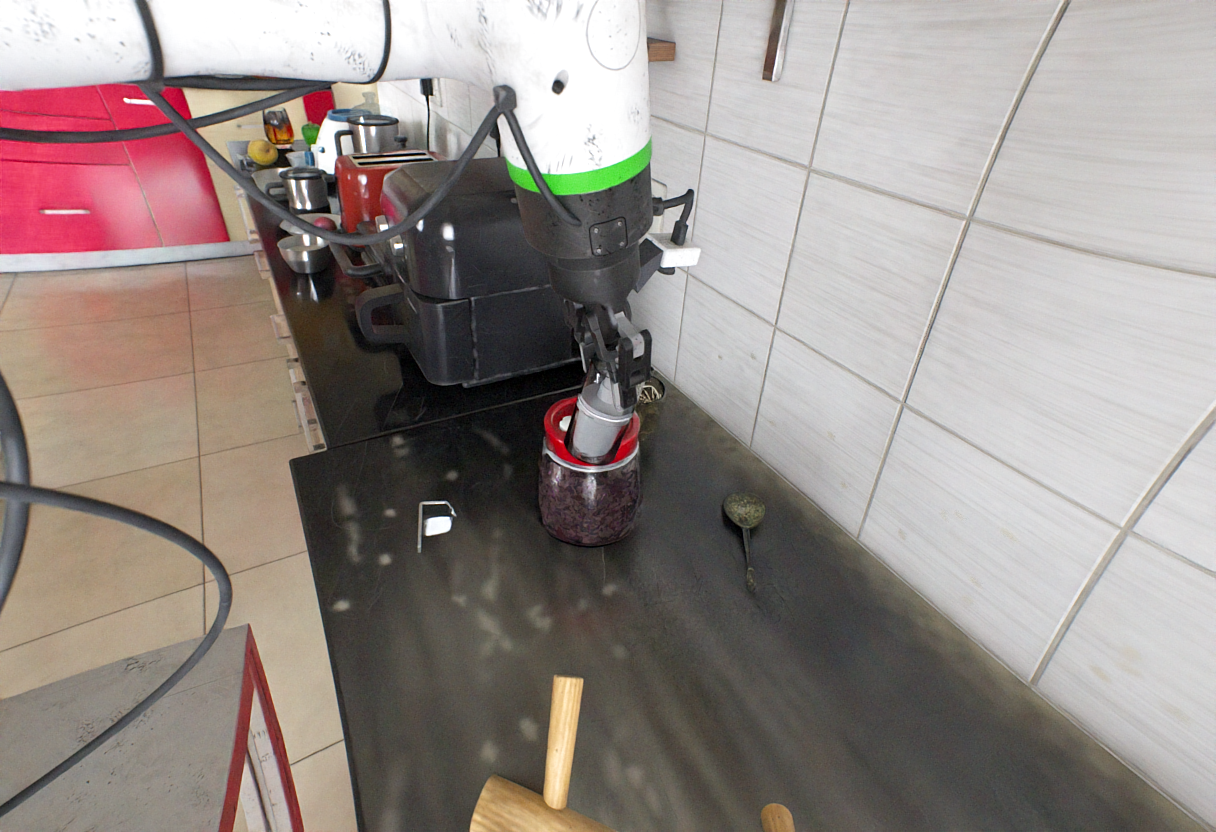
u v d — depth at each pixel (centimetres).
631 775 58.5
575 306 56.8
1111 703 62.9
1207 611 55.6
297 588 182.6
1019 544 65.1
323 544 79.7
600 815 55.9
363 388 108.7
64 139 46.6
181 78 44.1
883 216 69.9
